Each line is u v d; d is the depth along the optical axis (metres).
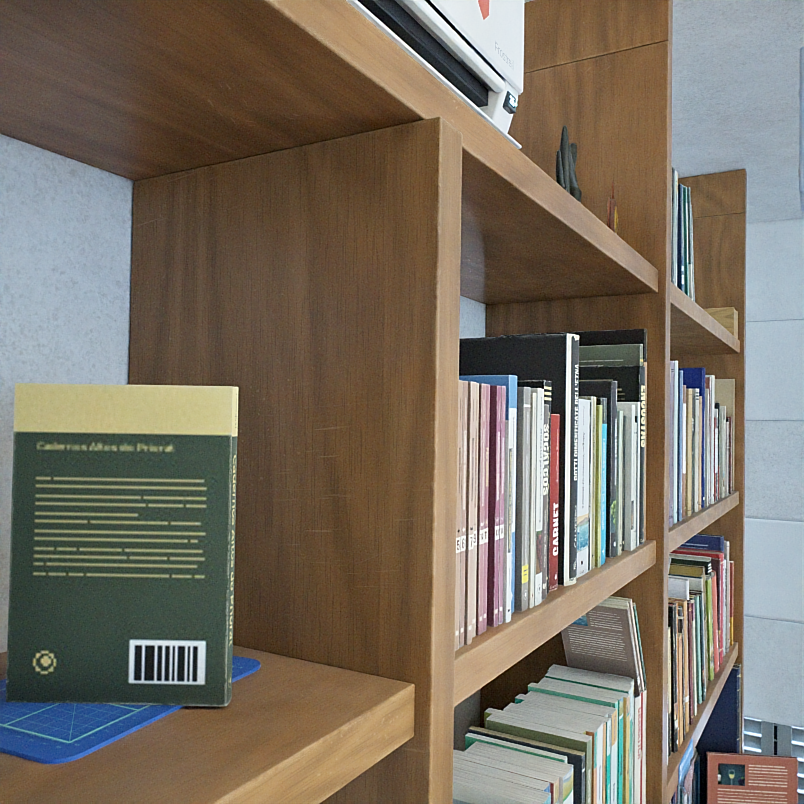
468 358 0.885
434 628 0.502
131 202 0.662
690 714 1.494
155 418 0.457
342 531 0.539
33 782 0.360
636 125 1.192
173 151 0.586
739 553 2.083
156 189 0.645
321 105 0.496
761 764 1.895
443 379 0.513
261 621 0.573
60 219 0.602
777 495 2.616
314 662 0.548
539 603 0.736
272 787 0.378
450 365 0.522
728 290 2.117
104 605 0.454
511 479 0.672
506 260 0.956
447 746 0.519
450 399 0.522
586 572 0.895
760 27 1.366
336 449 0.543
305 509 0.556
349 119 0.518
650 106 1.182
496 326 1.302
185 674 0.453
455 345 0.529
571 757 0.874
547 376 0.836
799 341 2.596
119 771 0.373
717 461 1.822
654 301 1.170
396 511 0.517
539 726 0.920
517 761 0.839
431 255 0.509
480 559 0.625
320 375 0.552
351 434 0.537
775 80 1.572
